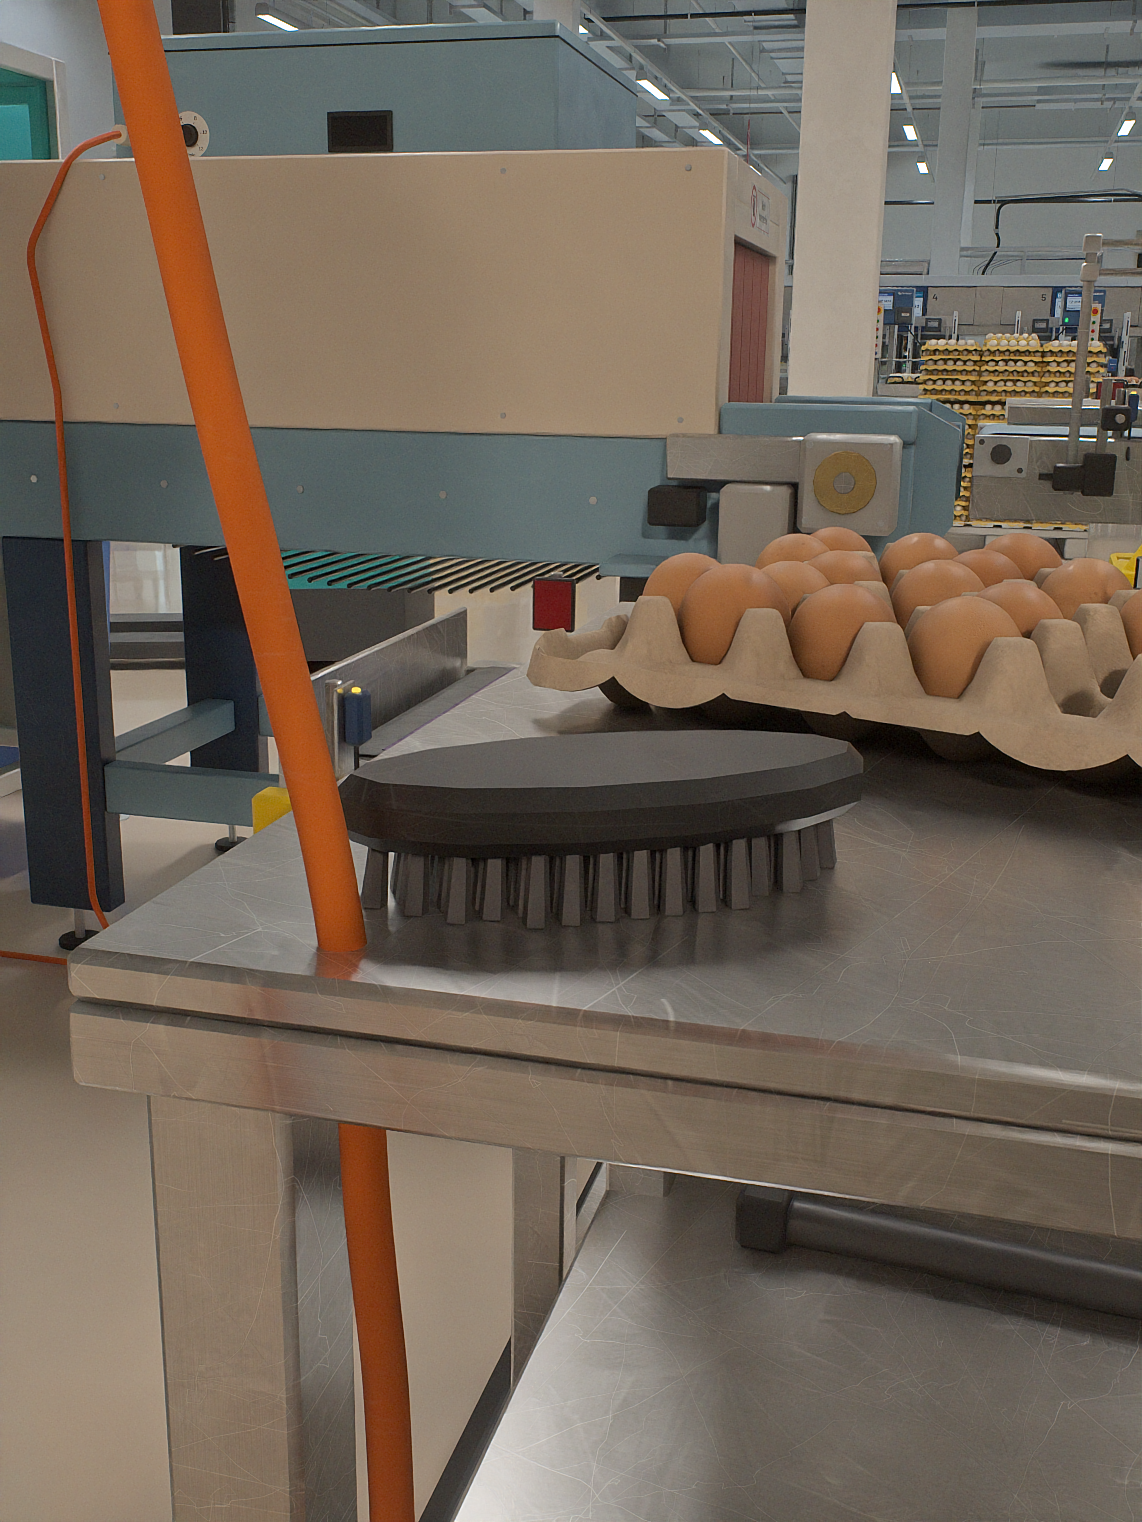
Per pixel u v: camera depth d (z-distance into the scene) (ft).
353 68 7.109
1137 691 1.583
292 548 7.365
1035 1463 2.348
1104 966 1.195
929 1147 1.048
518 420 6.909
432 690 4.494
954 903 1.329
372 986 1.140
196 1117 1.249
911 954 1.213
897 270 62.336
